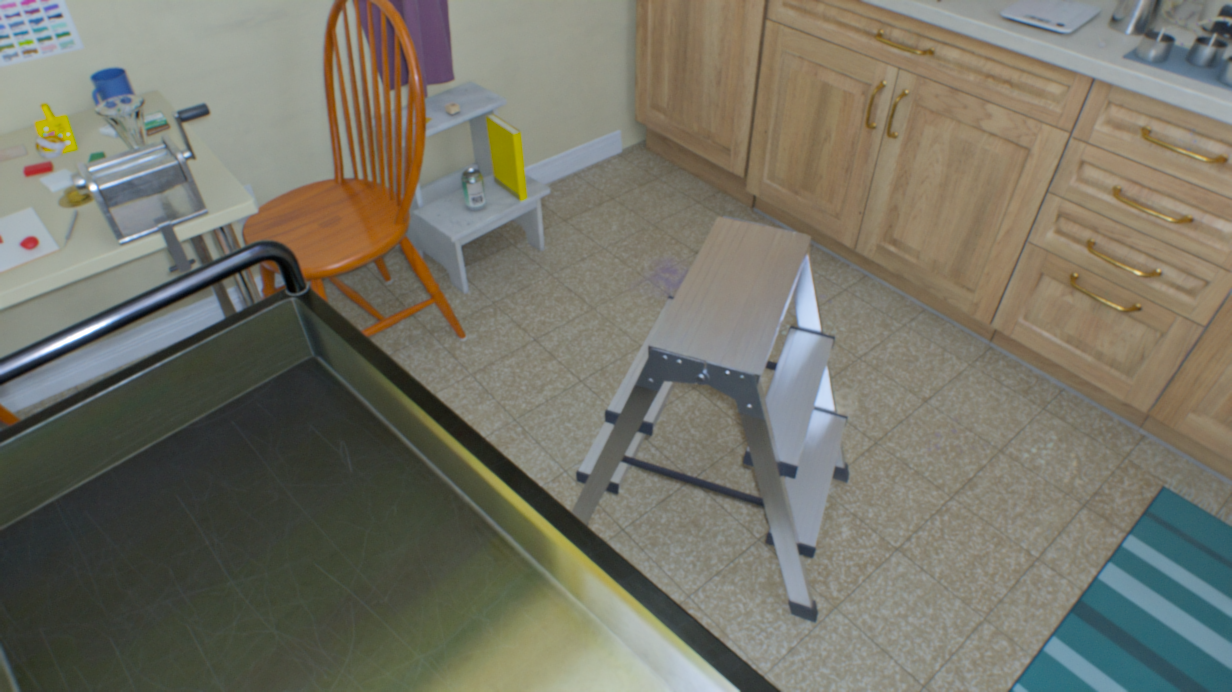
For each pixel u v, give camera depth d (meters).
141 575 0.778
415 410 0.826
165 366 0.873
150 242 1.466
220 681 0.698
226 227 1.602
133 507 0.840
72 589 0.767
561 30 2.697
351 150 2.144
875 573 1.753
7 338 2.044
